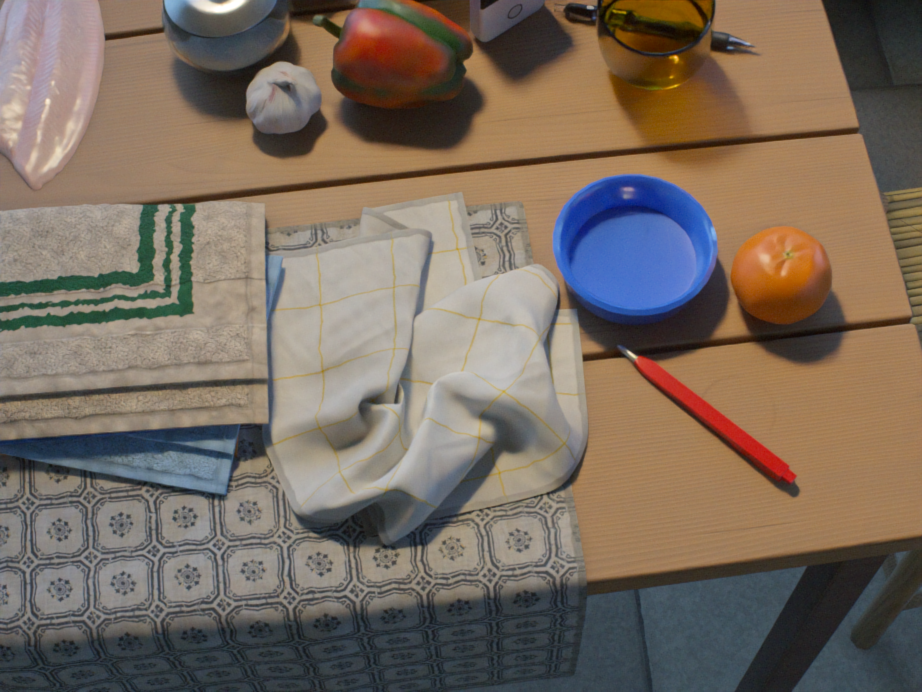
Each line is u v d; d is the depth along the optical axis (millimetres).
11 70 1109
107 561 957
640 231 1046
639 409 999
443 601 946
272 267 1030
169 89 1113
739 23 1132
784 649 1266
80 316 996
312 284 1038
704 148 1086
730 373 1009
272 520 969
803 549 956
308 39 1130
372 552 956
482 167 1084
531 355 974
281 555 956
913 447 984
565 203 1066
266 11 1061
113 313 997
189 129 1097
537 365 970
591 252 1040
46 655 942
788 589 1606
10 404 975
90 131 1098
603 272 1033
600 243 1043
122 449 981
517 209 1063
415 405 1000
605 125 1093
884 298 1031
